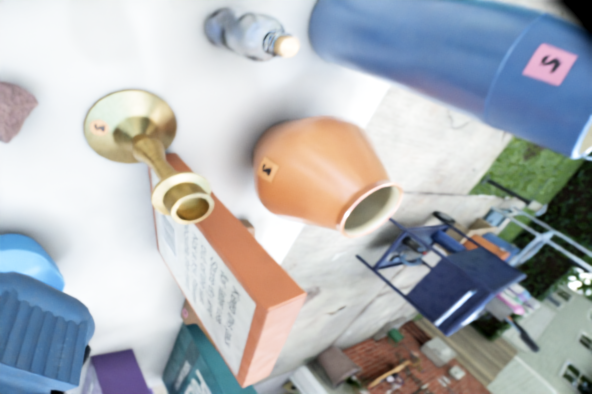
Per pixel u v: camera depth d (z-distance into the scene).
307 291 2.637
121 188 0.341
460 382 4.961
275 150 0.316
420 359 5.188
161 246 0.396
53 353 0.109
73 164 0.297
